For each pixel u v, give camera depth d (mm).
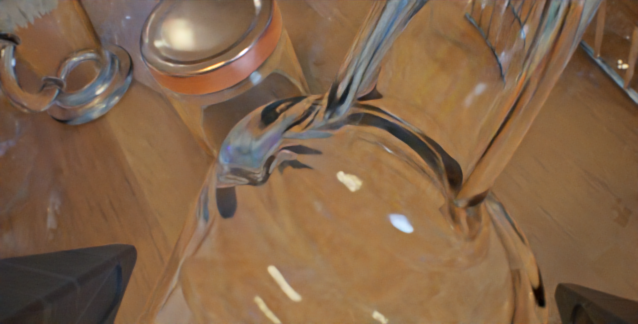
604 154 329
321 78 400
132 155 402
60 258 102
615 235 305
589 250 304
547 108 352
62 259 102
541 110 353
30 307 74
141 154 401
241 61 313
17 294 78
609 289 291
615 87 349
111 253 111
